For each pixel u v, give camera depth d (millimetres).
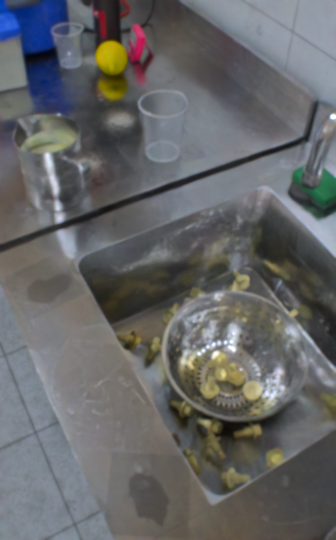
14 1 1071
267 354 942
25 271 781
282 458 806
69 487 1334
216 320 961
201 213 891
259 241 1031
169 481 582
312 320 963
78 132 831
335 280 847
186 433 863
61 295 753
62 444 1412
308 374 942
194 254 975
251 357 960
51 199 847
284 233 937
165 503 565
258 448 847
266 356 942
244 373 912
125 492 572
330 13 861
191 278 1035
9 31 1016
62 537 1247
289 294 1005
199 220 903
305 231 873
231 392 914
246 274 1097
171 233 888
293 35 973
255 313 942
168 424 872
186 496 571
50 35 1202
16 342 1626
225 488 802
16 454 1387
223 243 1001
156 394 909
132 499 567
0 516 1274
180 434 861
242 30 1115
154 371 939
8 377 1543
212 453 840
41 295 752
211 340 966
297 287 968
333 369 949
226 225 960
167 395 908
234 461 832
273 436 862
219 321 963
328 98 958
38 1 1086
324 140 525
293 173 911
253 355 960
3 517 1272
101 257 835
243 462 831
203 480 810
